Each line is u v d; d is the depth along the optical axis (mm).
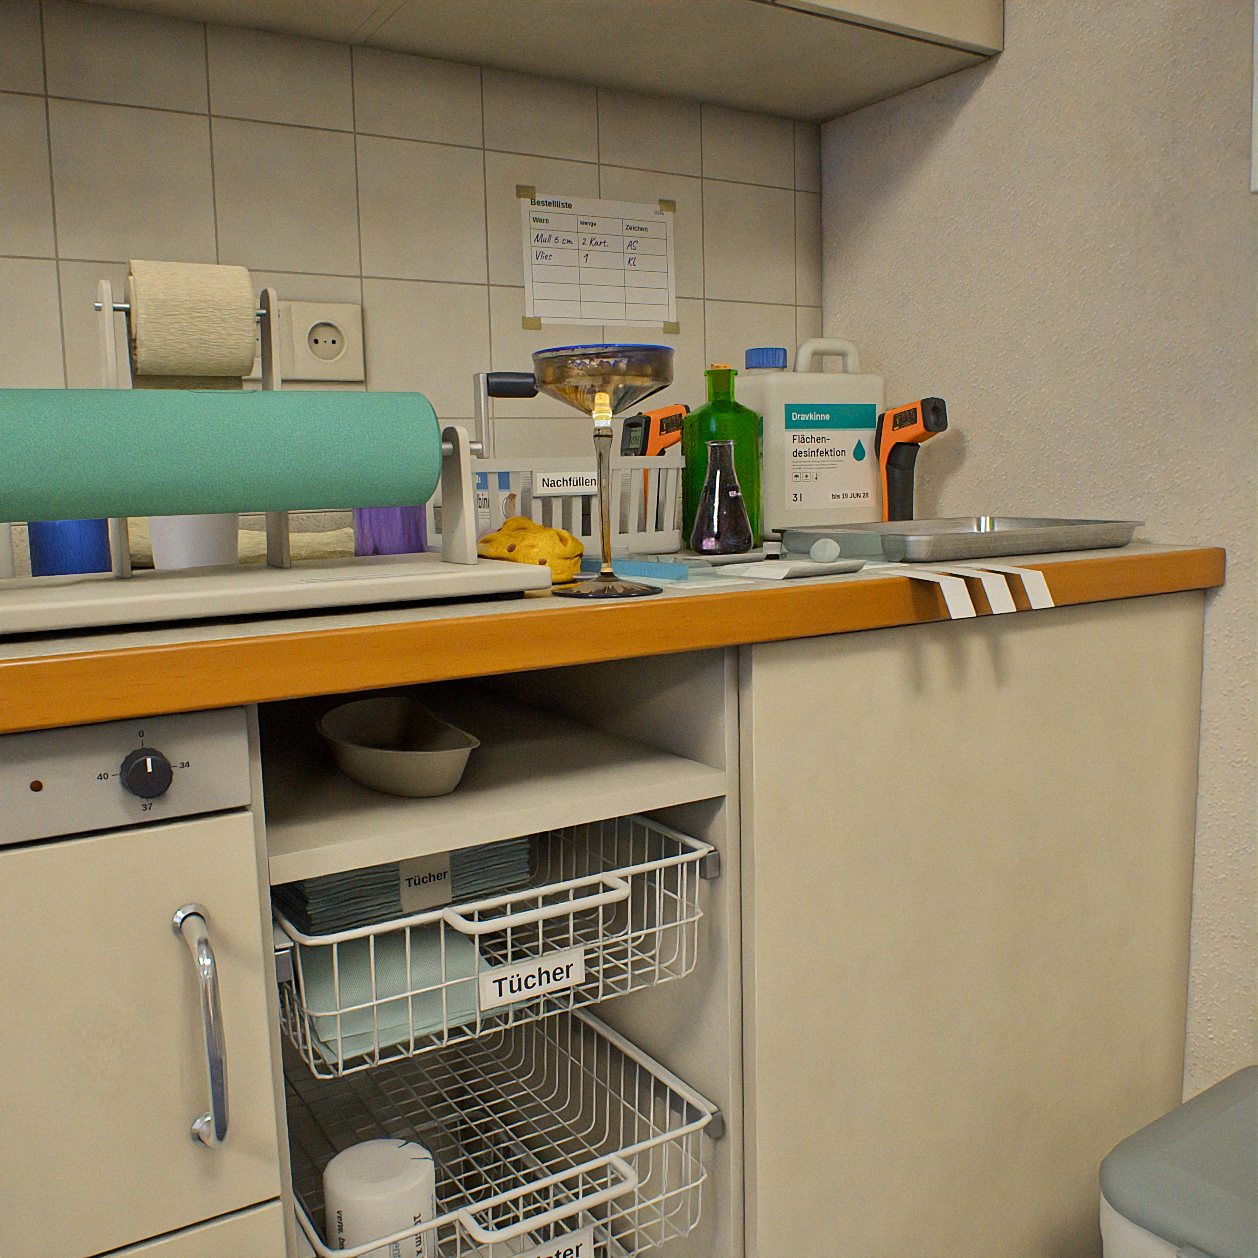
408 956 758
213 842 671
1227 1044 1176
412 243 1285
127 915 649
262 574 804
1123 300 1205
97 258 1122
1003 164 1318
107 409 700
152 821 666
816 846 914
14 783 613
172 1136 673
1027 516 1335
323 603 730
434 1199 855
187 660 633
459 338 1324
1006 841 1032
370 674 688
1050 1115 1105
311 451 757
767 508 1358
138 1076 660
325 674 674
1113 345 1220
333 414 769
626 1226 1084
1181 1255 837
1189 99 1123
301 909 986
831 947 933
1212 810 1170
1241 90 1078
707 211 1482
